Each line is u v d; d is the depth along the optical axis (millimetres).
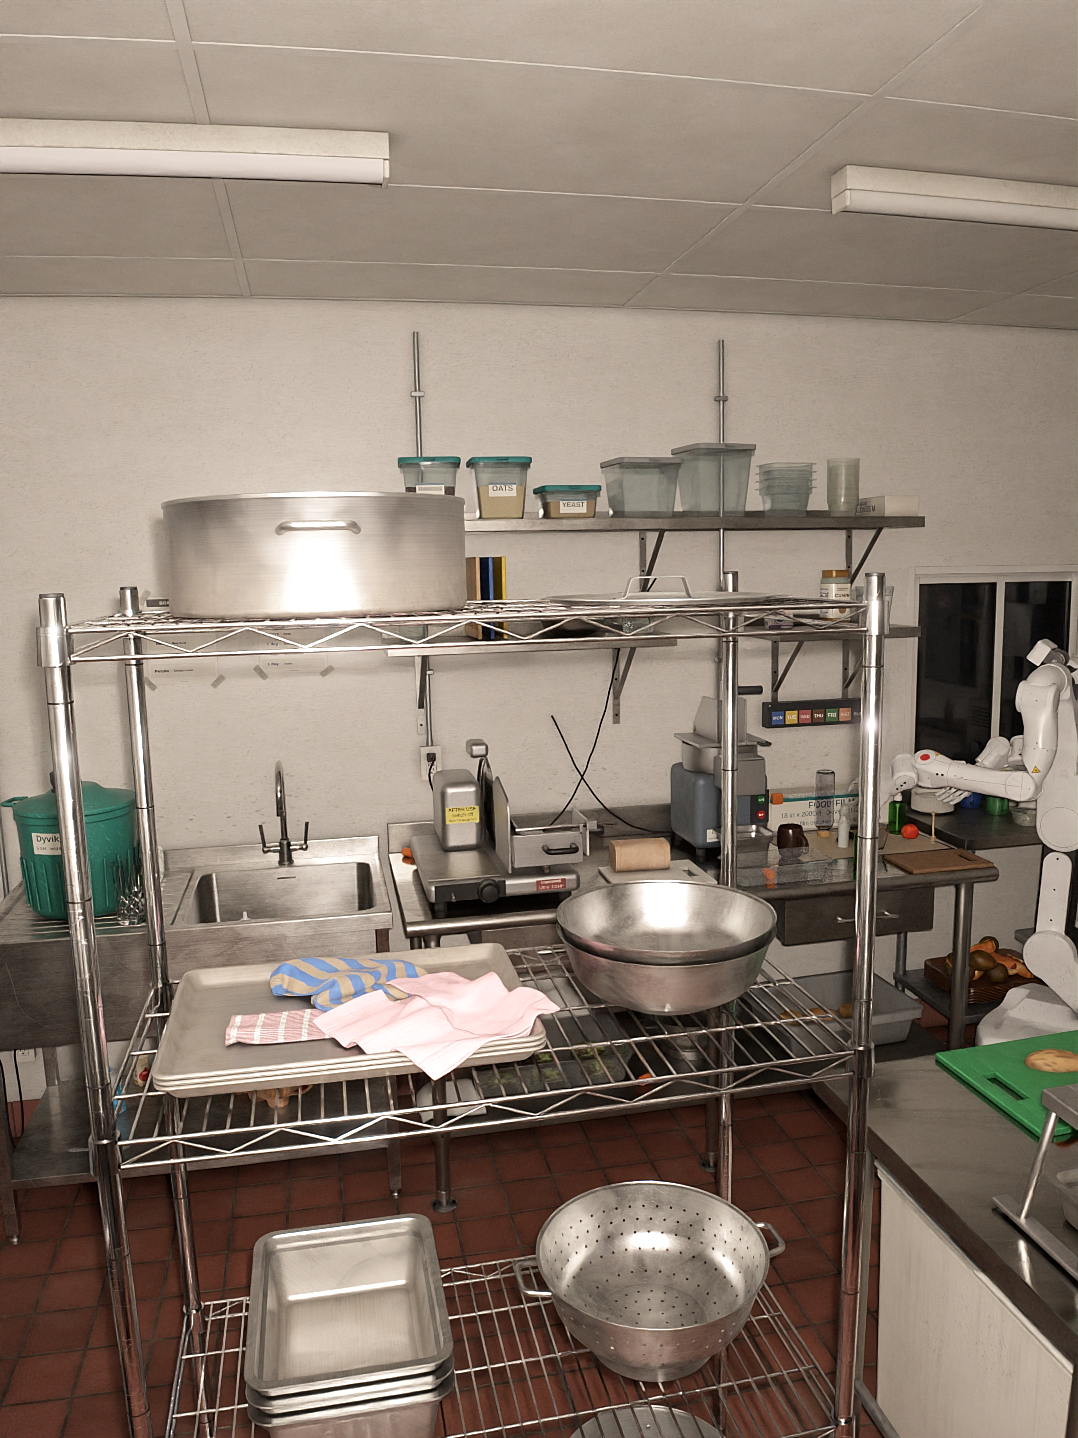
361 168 1997
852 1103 1274
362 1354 1415
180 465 3219
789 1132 3363
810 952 3933
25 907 3004
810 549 3703
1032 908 4123
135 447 3183
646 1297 1564
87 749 3278
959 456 3777
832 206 2264
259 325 3209
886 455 3715
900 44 1660
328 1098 3255
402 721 3480
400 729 3482
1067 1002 3160
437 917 2848
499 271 2985
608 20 1582
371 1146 3010
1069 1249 1396
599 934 1521
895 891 3137
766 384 3583
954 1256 1752
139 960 2778
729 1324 1374
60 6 1477
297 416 3272
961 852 3311
